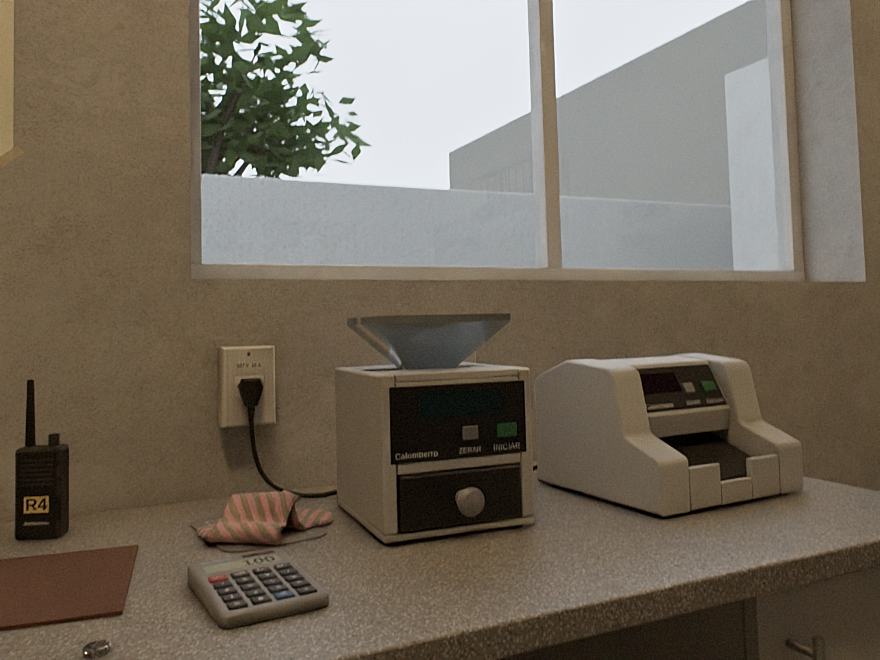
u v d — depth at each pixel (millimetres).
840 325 1784
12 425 1054
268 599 664
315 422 1235
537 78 1684
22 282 1069
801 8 1996
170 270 1154
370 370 1008
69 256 1097
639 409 1032
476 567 783
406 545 869
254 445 1133
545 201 1656
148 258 1142
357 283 1280
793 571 783
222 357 1140
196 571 736
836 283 1787
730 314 1637
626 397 1027
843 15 1885
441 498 886
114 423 1109
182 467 1145
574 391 1100
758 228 7178
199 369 1164
